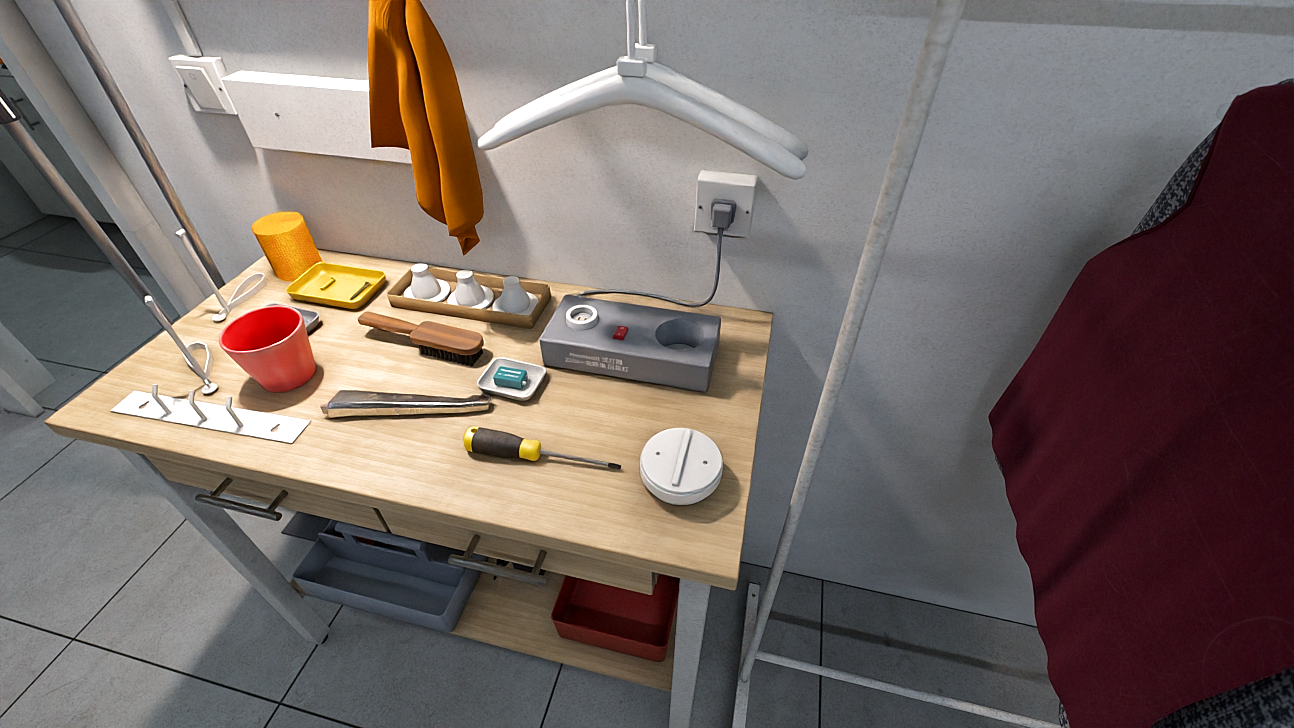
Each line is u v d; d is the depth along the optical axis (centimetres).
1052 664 66.0
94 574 156.5
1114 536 59.4
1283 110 47.5
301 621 132.7
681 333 91.9
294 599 129.3
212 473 86.2
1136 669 53.8
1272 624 41.6
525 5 77.4
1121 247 66.7
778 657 116.8
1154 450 56.0
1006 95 70.8
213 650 141.7
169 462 87.4
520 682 135.7
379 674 137.3
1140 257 62.7
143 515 169.9
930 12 67.2
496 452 76.2
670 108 63.3
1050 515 71.6
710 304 102.2
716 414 83.1
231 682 136.3
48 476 180.5
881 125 76.5
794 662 116.0
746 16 72.0
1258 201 48.6
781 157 63.5
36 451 187.9
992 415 93.3
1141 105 68.2
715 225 85.3
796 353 105.3
